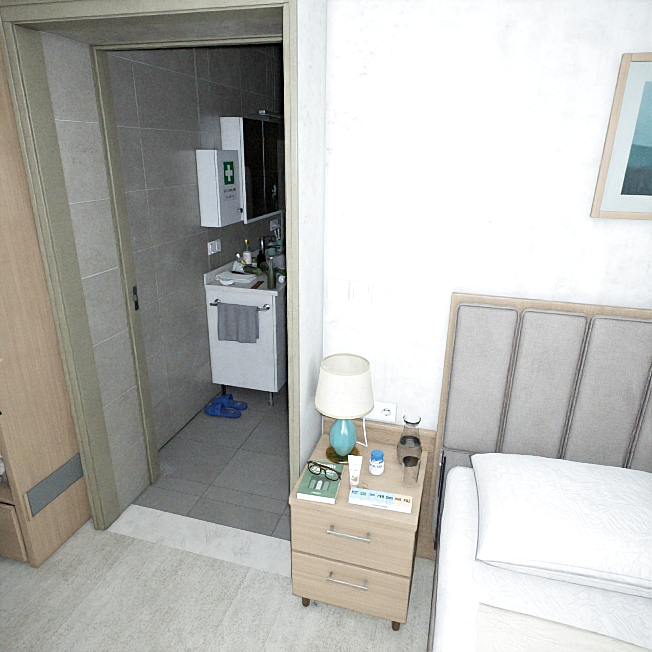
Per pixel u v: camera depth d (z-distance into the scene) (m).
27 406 1.926
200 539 2.234
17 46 1.583
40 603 1.911
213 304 3.143
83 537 2.236
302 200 1.523
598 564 1.212
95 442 2.141
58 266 1.839
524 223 1.602
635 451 1.658
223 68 3.128
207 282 3.193
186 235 2.921
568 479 1.420
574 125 1.472
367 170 1.685
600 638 1.143
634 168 1.456
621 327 1.532
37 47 1.651
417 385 1.904
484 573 1.320
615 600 1.246
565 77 1.439
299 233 1.530
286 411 3.335
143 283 2.571
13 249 1.790
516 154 1.542
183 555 2.145
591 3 1.365
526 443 1.744
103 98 1.951
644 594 1.208
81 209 1.921
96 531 2.272
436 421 1.933
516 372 1.679
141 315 2.584
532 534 1.267
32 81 1.647
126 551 2.162
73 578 2.023
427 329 1.816
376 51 1.555
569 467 1.486
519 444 1.754
